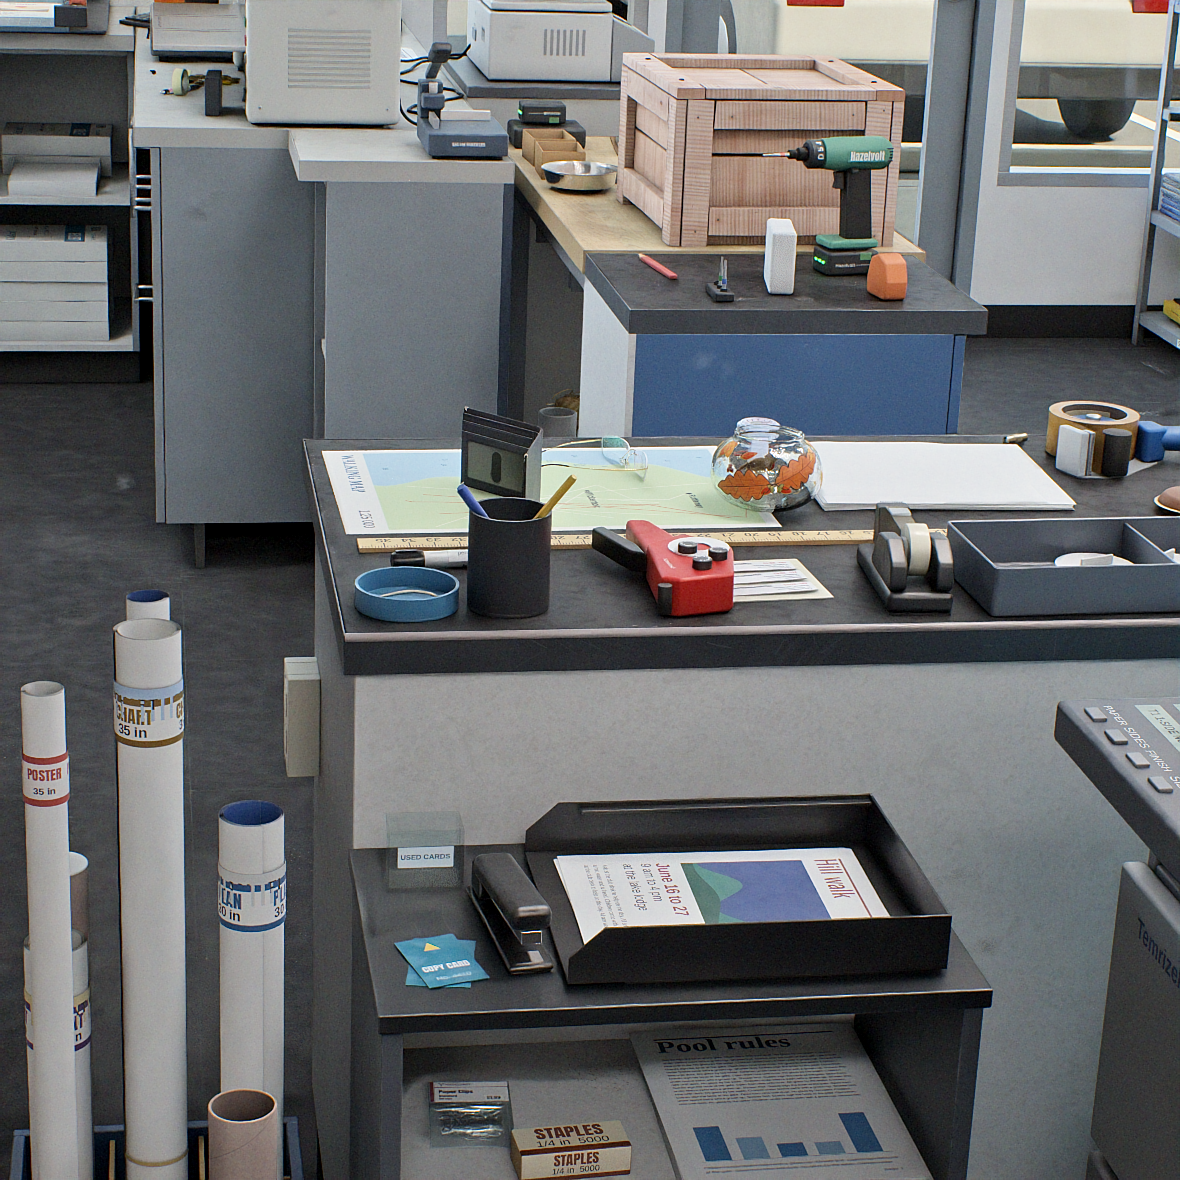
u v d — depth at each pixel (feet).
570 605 7.956
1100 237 24.708
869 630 7.881
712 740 7.967
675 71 14.670
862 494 9.117
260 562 17.549
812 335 13.006
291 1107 10.788
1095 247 24.733
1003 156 24.320
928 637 7.926
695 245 14.362
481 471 9.056
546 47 18.183
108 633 16.113
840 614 7.976
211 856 13.084
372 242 15.633
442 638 7.664
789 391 13.085
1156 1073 6.671
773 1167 7.398
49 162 22.083
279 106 16.458
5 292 21.461
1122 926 6.892
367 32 16.391
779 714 7.974
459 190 15.614
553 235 15.958
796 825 7.928
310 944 12.205
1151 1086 6.706
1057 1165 8.696
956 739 8.102
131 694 7.325
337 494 8.965
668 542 8.176
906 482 9.285
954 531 8.323
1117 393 22.969
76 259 21.462
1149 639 8.052
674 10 23.332
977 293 24.693
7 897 12.550
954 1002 7.119
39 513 18.392
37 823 7.137
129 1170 7.879
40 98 22.643
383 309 15.781
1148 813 5.825
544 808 7.950
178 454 17.079
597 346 13.759
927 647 7.937
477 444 9.039
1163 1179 6.635
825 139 13.591
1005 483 9.319
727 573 7.901
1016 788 8.194
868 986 7.114
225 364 16.930
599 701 7.862
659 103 14.467
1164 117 23.980
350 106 16.531
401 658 7.669
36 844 7.159
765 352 12.996
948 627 7.921
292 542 17.991
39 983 7.303
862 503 9.025
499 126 15.885
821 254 13.797
